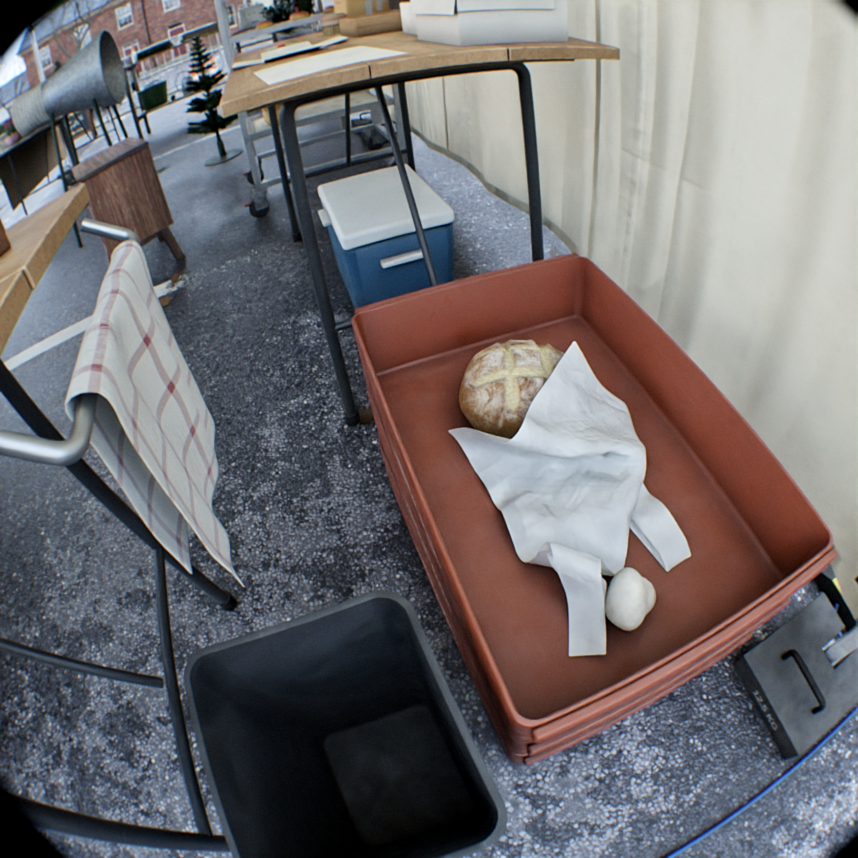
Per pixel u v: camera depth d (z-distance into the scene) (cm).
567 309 89.9
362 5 113.6
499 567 61.3
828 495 66.8
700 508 63.7
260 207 192.5
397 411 79.5
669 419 73.6
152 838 31.1
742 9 44.3
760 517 57.6
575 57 62.4
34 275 27.9
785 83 46.3
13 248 30.5
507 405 68.1
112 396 27.2
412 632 48.6
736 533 60.4
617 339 81.5
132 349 34.8
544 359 71.9
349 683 59.4
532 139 85.8
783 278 64.2
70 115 488.0
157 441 34.8
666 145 74.6
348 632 50.5
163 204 162.8
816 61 39.6
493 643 55.0
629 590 51.6
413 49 62.9
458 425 76.7
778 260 63.7
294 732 61.4
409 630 50.8
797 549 51.2
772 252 64.1
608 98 84.5
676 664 39.5
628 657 52.0
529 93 79.4
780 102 48.9
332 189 135.3
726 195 67.2
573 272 84.4
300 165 75.8
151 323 37.6
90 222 39.2
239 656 46.4
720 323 81.6
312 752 63.8
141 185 151.8
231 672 48.0
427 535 59.1
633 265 99.1
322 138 223.1
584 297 87.4
